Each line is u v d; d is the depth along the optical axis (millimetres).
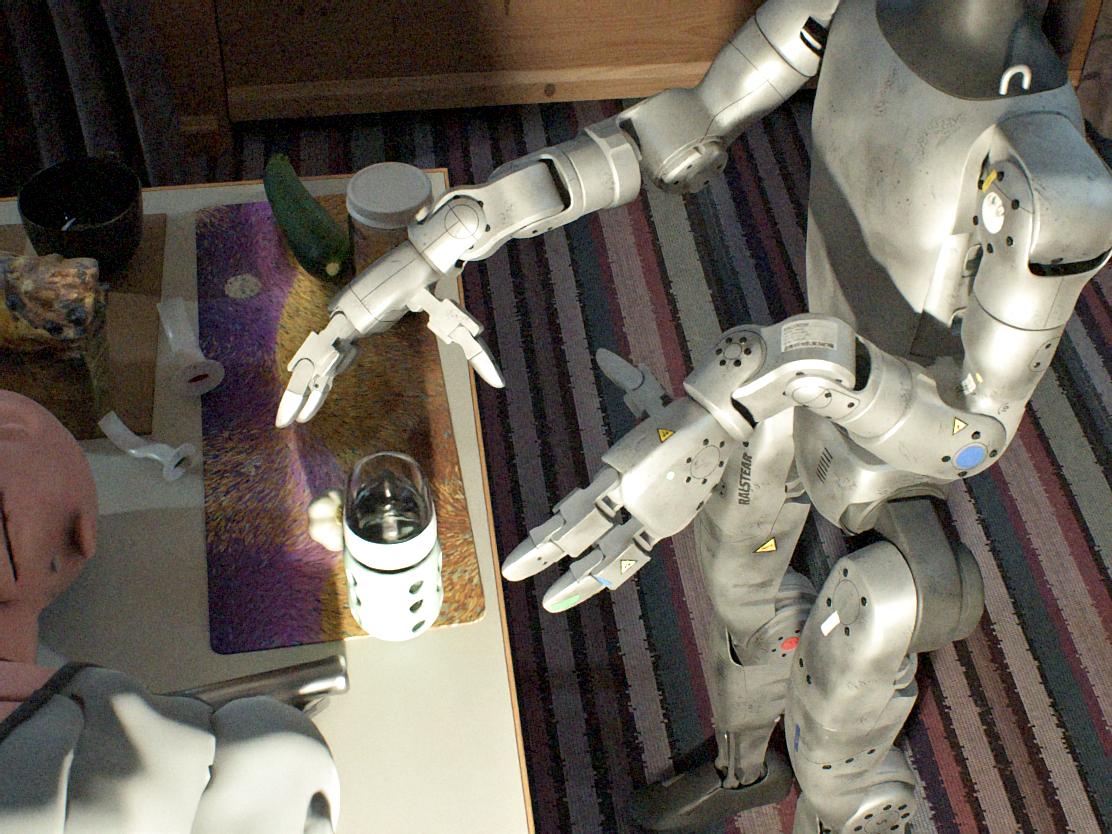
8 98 2774
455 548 1298
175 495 1334
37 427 1153
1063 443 2438
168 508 1324
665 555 2268
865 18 1169
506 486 2353
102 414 1392
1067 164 1045
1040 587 2240
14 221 1583
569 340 2575
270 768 995
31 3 2527
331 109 2865
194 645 1228
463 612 1253
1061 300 1074
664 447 1094
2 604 1093
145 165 2877
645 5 2815
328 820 1000
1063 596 2230
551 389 2496
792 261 2724
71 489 1173
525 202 1254
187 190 1622
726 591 1646
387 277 1260
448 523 1316
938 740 2060
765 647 1714
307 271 1495
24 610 1108
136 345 1454
